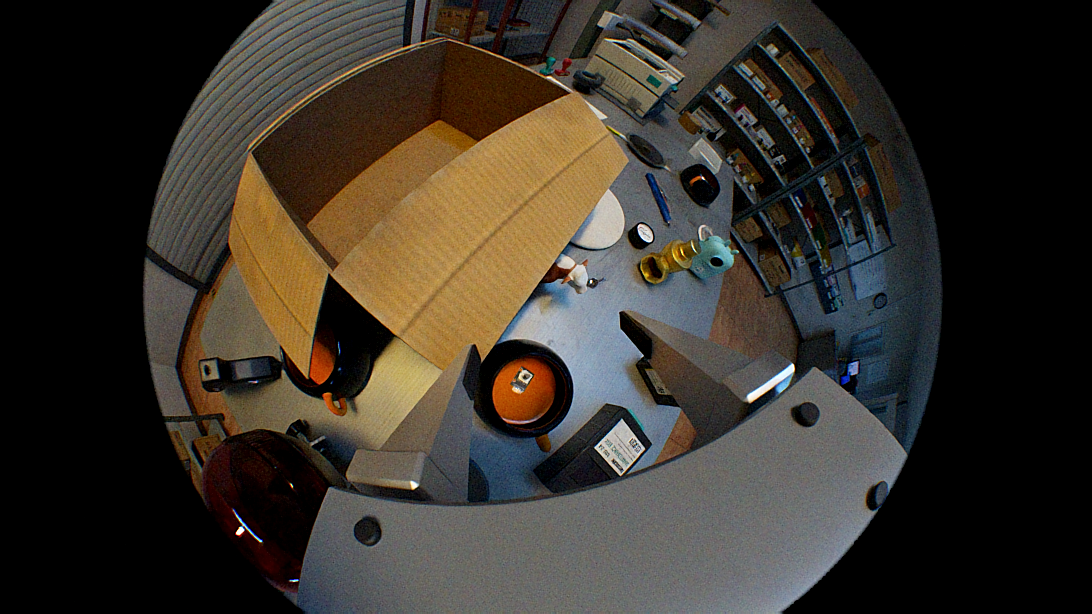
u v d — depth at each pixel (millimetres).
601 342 342
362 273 115
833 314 1760
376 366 241
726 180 687
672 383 83
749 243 2066
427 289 138
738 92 1207
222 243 537
